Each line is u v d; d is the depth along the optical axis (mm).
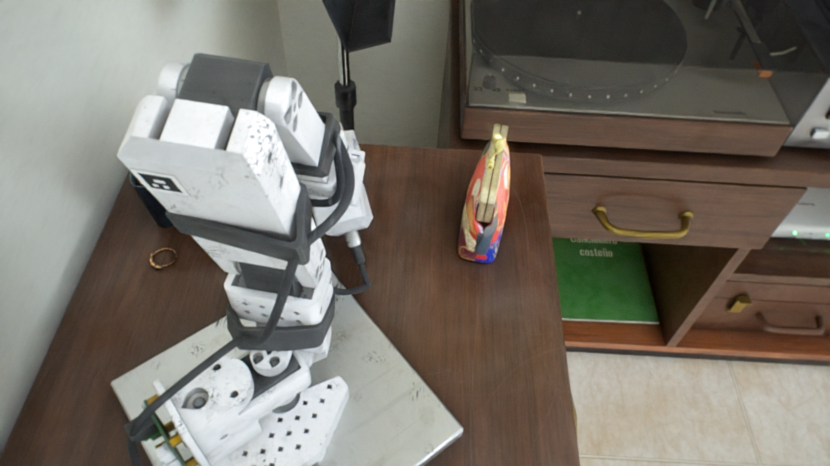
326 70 1294
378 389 429
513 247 526
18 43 423
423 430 412
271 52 1152
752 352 1268
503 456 416
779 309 1222
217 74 236
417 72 1288
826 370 1358
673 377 1333
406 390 429
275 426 395
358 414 417
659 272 1316
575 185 879
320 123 287
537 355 464
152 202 494
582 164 846
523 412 436
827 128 825
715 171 846
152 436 349
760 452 1239
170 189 240
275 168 233
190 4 734
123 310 474
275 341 351
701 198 889
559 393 445
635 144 824
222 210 252
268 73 243
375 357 444
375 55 1260
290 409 417
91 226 535
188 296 484
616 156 844
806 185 859
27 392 456
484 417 432
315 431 394
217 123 218
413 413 419
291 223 266
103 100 543
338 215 282
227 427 351
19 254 438
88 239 531
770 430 1268
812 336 1294
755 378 1339
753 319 1255
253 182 219
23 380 451
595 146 855
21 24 425
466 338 470
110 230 521
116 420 421
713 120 795
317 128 283
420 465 401
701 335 1285
